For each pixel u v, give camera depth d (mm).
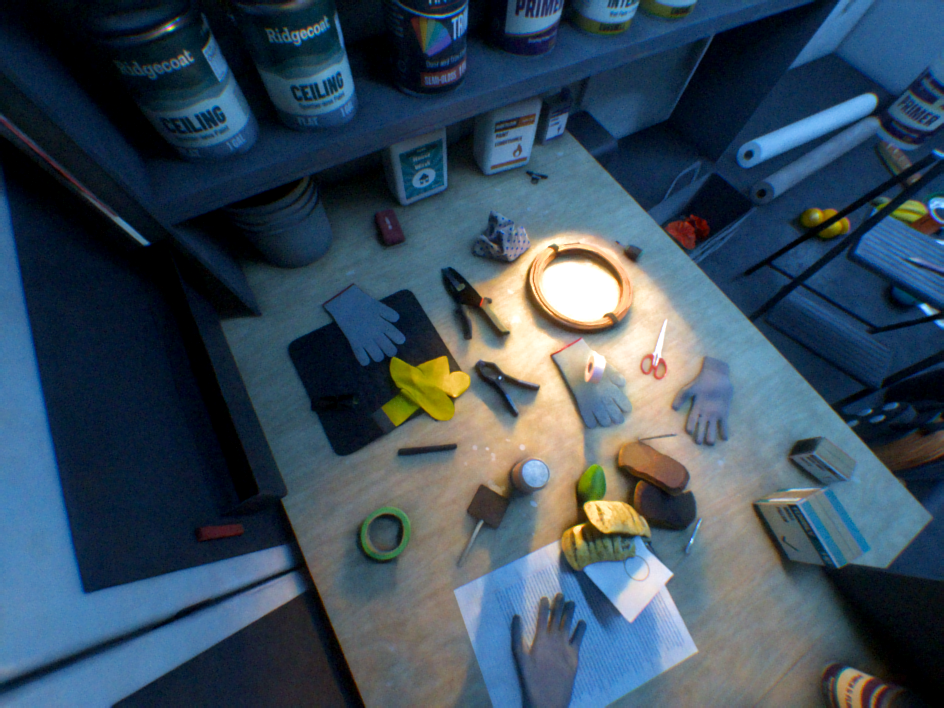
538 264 990
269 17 528
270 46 564
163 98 546
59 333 470
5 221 485
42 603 307
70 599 329
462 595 714
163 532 465
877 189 882
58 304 494
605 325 930
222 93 589
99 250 655
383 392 855
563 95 1086
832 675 675
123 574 384
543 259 996
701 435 848
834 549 671
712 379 896
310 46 577
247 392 770
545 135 1167
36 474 358
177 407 638
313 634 670
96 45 483
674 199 1318
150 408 568
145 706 336
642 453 808
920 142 1752
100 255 650
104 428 461
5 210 494
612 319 931
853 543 676
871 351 1059
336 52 616
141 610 389
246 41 578
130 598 384
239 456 723
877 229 922
